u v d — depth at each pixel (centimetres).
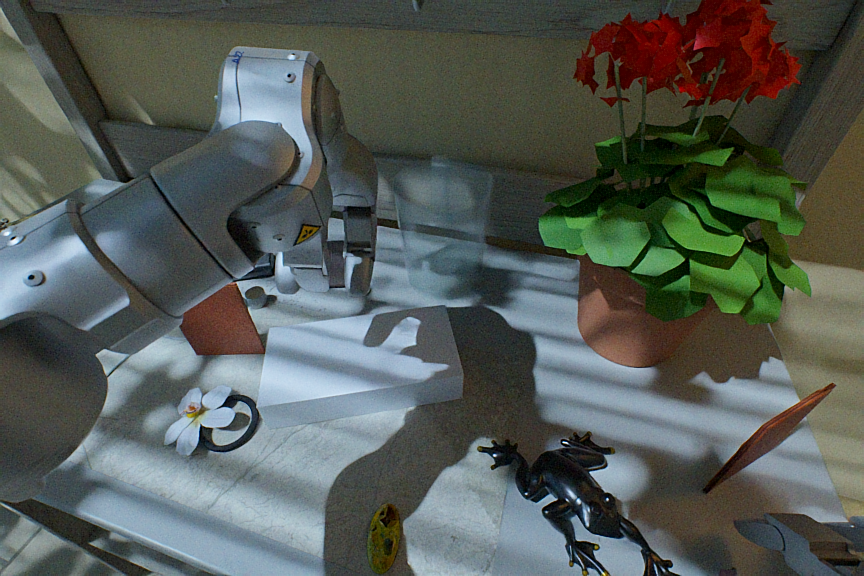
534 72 51.7
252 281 58.2
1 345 14.7
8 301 14.1
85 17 66.3
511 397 43.6
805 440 39.7
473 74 54.0
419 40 53.4
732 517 34.8
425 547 33.4
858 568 23.0
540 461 36.1
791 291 59.3
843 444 74.1
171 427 40.7
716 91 30.9
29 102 82.4
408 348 43.5
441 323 46.1
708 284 32.1
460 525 34.5
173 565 84.8
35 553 108.7
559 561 32.6
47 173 95.3
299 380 40.8
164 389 45.0
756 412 41.9
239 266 18.6
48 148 89.6
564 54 49.5
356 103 61.5
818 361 65.1
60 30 68.0
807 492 36.2
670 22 30.2
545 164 58.6
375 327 45.8
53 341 16.8
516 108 55.0
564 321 51.6
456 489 36.7
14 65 77.4
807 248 54.9
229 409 41.2
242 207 17.6
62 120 82.8
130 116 76.6
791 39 40.0
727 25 31.5
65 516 83.4
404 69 56.3
